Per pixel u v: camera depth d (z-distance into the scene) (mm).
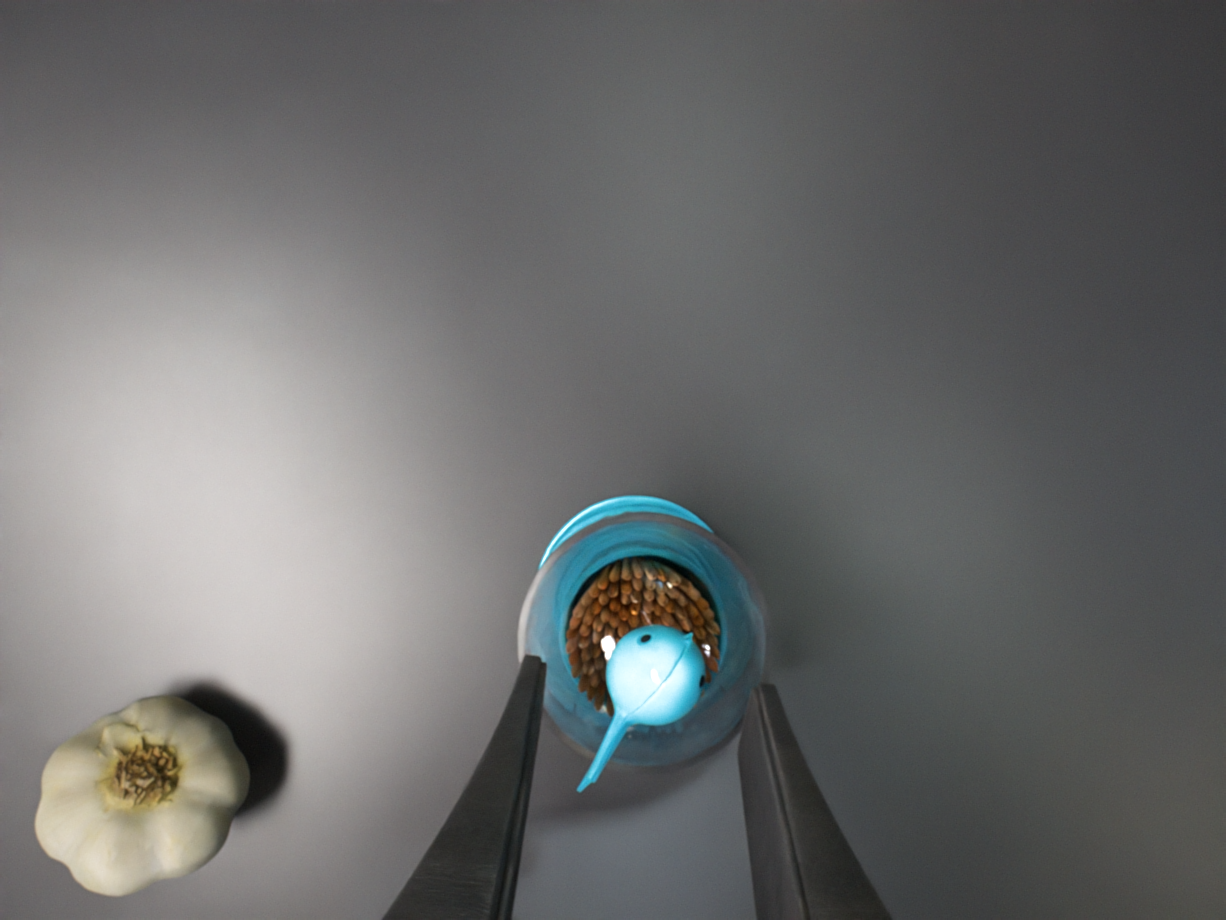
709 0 263
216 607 260
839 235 261
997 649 257
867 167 261
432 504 260
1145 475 258
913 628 258
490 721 258
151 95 264
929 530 258
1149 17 262
